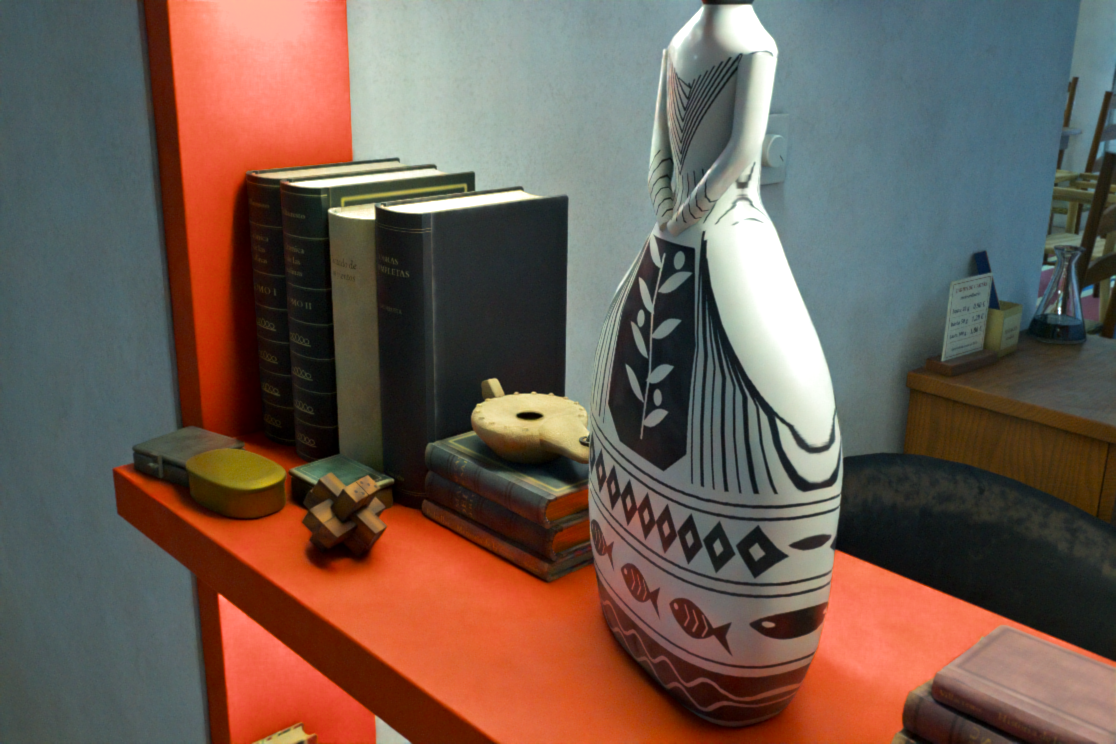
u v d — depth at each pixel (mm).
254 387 937
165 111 852
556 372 858
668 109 536
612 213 1228
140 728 1162
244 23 859
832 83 1438
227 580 752
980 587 1473
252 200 871
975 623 665
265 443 921
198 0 831
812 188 1462
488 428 731
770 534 507
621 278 1261
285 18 880
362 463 839
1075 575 1455
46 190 1056
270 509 790
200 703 1026
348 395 830
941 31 1579
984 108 1707
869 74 1488
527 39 1094
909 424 1743
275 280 876
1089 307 5346
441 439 797
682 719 572
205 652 1006
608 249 1237
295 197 820
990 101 1714
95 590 1181
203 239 877
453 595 689
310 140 919
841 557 743
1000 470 1647
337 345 830
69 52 952
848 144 1493
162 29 829
